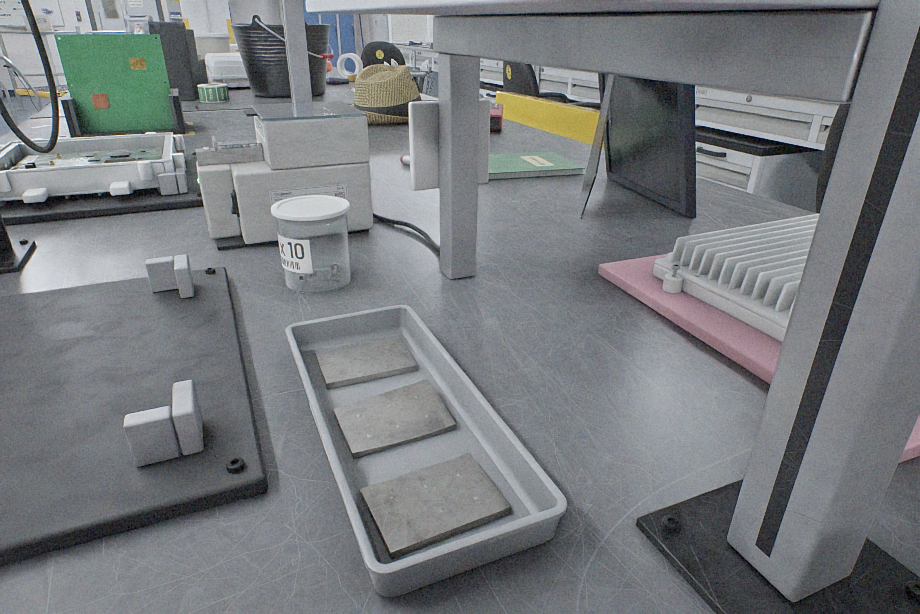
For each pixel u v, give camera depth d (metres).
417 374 0.434
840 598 0.265
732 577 0.275
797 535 0.252
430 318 0.525
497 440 0.351
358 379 0.422
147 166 0.816
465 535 0.298
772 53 0.224
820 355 0.227
